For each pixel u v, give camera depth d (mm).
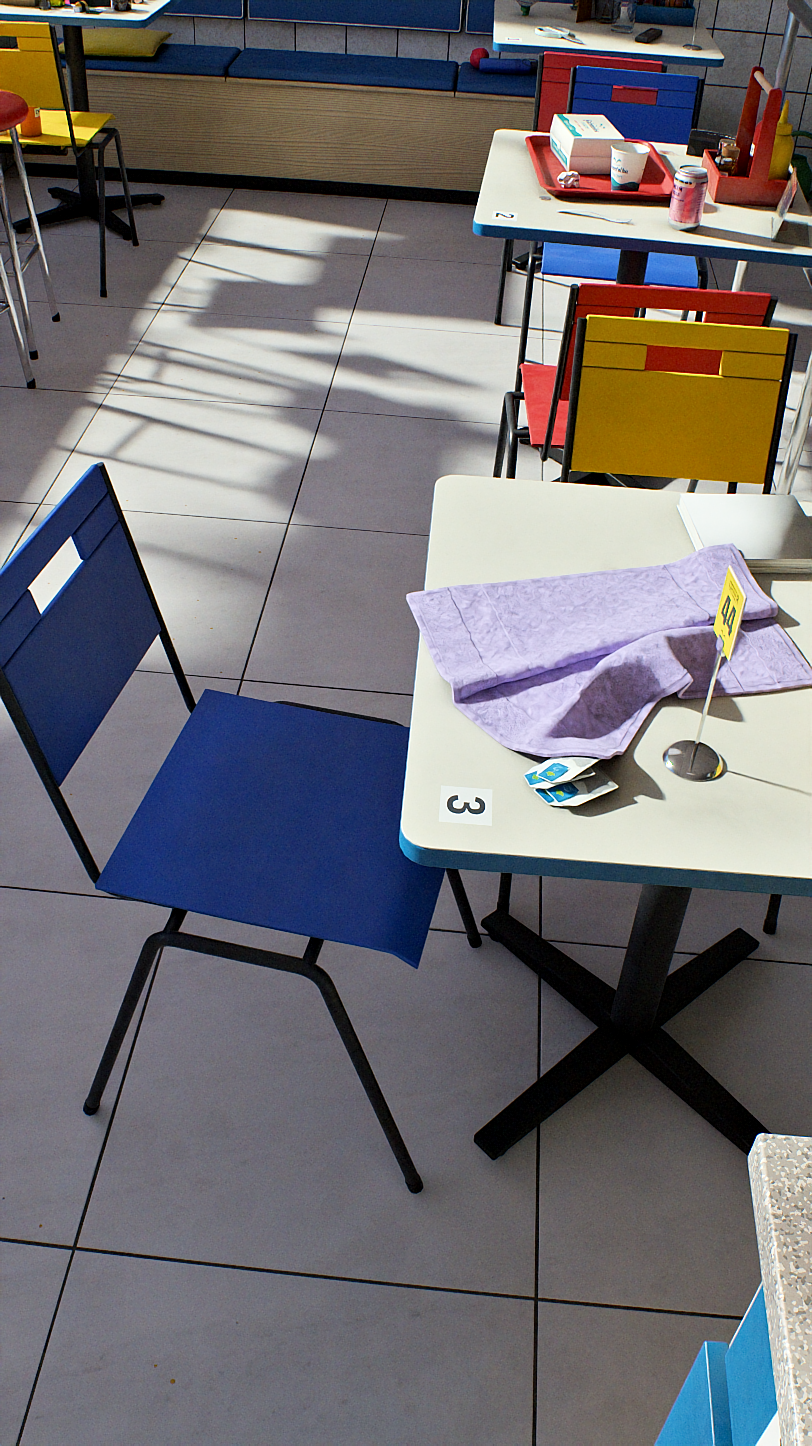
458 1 4710
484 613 1451
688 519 1614
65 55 4194
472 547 1565
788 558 1539
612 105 3310
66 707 1472
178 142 4750
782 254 2443
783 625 1467
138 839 1562
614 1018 1852
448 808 1209
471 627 1429
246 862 1545
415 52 4891
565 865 1170
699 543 1567
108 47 4564
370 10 4756
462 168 4724
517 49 3753
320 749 1709
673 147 2964
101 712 1546
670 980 1935
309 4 4760
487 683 1334
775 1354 670
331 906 1496
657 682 1339
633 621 1435
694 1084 1797
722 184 2629
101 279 3968
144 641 1651
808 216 2621
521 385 3352
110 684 1567
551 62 3401
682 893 1650
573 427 2050
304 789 1648
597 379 2016
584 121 2803
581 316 2128
